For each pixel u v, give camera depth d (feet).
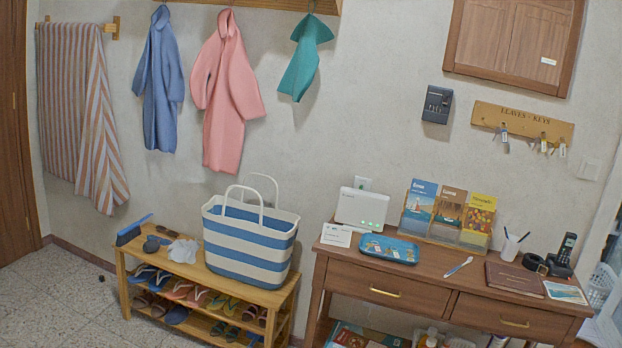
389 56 4.527
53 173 6.610
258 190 5.601
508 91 4.199
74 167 6.293
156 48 5.183
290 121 5.153
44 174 7.178
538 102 4.116
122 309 6.021
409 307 4.177
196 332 5.800
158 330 6.040
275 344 5.836
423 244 4.660
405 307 4.193
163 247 5.775
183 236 6.174
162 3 5.251
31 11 5.947
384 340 5.244
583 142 4.049
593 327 7.166
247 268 5.125
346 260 4.231
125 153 6.232
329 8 4.516
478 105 4.305
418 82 4.507
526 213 4.505
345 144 5.007
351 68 4.709
